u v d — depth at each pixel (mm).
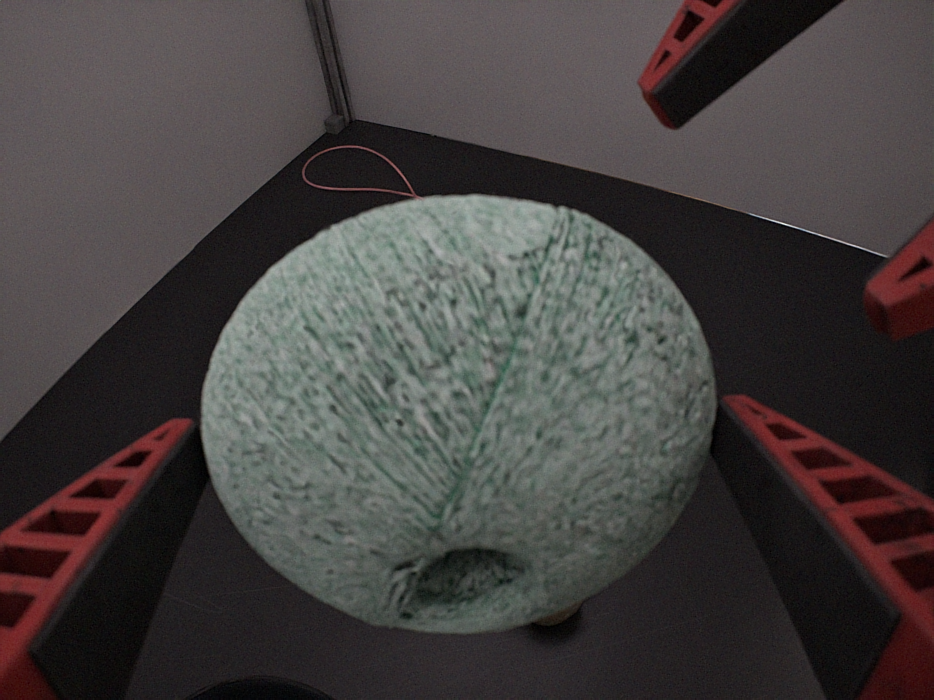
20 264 479
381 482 86
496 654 362
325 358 87
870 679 64
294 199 690
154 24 514
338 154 742
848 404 448
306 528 96
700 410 102
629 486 95
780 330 503
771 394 463
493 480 86
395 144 743
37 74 434
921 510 76
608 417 89
